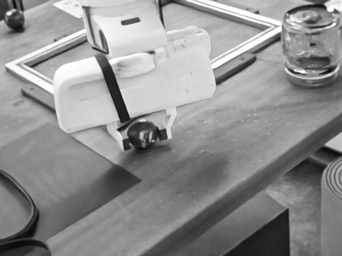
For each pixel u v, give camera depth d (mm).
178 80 762
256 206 1316
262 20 1060
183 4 1192
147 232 675
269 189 2035
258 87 898
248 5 1147
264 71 935
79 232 689
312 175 2066
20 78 1017
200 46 755
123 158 795
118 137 780
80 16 1208
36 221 704
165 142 813
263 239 1282
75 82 719
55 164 799
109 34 661
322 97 854
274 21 1049
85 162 799
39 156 819
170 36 750
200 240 1253
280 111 838
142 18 678
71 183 764
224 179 733
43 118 905
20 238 684
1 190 770
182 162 772
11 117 919
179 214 692
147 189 736
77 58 1056
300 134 788
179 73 762
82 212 717
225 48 1015
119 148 789
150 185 742
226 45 1023
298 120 815
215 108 866
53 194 751
